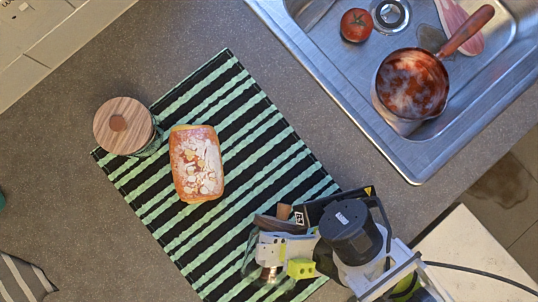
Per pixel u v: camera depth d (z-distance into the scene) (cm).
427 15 105.1
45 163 84.4
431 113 96.5
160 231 83.1
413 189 84.8
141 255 83.1
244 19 87.5
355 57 104.0
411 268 54.5
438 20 105.0
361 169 85.0
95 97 85.7
